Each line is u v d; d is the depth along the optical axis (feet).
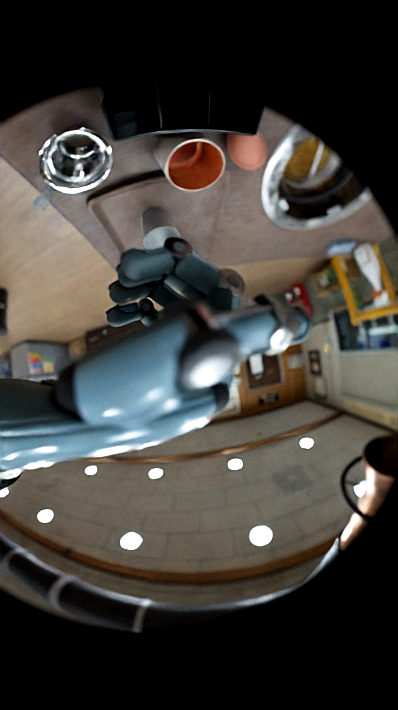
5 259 2.912
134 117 0.216
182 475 6.490
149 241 0.981
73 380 0.166
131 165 0.506
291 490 3.329
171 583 1.645
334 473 2.821
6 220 1.928
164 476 6.697
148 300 0.381
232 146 0.324
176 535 3.284
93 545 3.037
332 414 5.791
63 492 5.880
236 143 0.298
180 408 0.181
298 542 1.528
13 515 3.727
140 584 1.711
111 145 0.374
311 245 1.157
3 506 4.080
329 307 6.040
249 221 0.965
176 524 3.746
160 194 0.719
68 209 0.696
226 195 0.685
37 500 5.044
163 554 2.641
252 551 1.965
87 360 0.165
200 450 8.351
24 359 9.816
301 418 7.500
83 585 1.221
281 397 10.212
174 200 0.774
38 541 2.678
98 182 0.410
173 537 3.225
